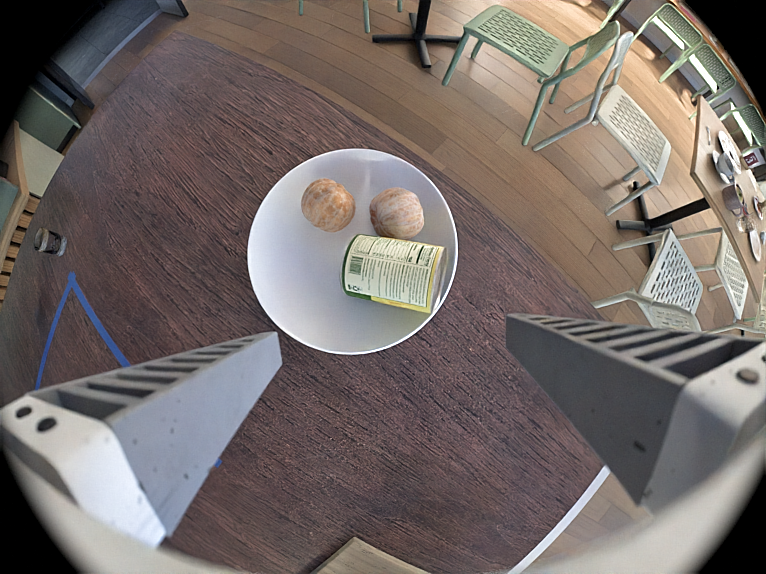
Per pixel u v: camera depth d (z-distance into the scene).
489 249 0.429
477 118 1.409
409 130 1.385
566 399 0.061
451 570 0.383
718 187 0.645
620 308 1.358
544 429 0.410
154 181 0.418
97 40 1.421
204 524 0.372
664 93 1.562
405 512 0.392
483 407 0.410
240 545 0.372
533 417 0.411
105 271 0.401
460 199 0.433
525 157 1.401
